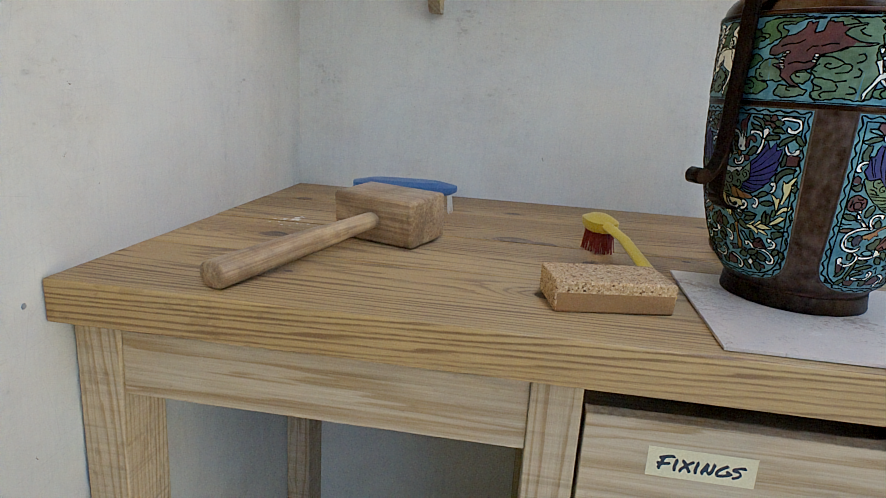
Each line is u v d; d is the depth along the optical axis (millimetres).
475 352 501
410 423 566
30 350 546
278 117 1014
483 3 1008
